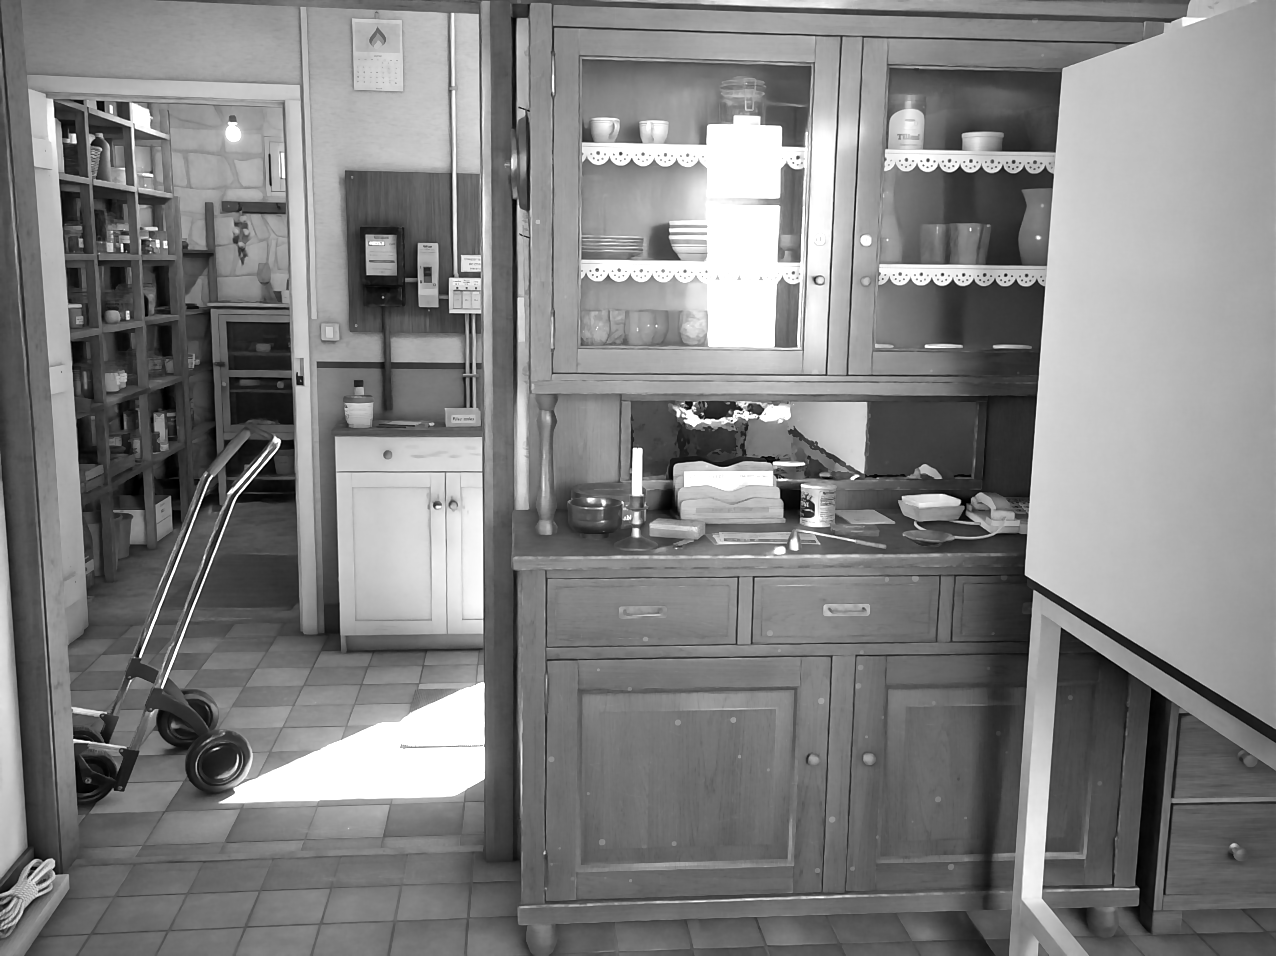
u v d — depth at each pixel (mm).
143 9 4568
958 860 2772
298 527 4976
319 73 4662
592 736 2647
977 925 2899
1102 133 2183
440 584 4756
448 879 3068
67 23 4553
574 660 2609
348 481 4655
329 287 4799
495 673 3071
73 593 4791
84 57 4578
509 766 3117
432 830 3326
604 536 2704
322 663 4664
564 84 2557
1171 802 2822
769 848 2729
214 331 7366
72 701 4244
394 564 4734
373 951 2751
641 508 2606
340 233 4768
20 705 2975
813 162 2632
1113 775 2770
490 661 3067
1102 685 2730
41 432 2926
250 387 7457
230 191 7609
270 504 7589
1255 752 1770
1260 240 1728
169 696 3463
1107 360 2162
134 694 4316
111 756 3467
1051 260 2384
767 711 2670
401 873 3095
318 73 4661
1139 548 2054
